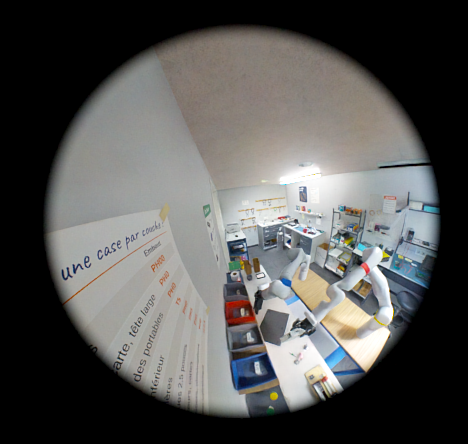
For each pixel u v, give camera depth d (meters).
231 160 0.809
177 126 0.186
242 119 0.302
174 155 0.193
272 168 1.228
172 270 0.133
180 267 0.163
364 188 0.927
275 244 3.328
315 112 0.208
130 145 0.058
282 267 2.301
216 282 0.436
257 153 0.711
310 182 2.258
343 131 0.261
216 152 0.601
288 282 0.397
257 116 0.286
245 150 0.638
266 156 0.787
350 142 0.330
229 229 2.883
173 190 0.193
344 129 0.242
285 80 0.103
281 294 0.355
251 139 0.486
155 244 0.109
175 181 0.205
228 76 0.099
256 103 0.211
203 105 0.191
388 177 0.469
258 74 0.095
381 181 0.597
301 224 2.891
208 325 0.172
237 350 0.192
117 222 0.052
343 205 1.330
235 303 0.431
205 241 0.434
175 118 0.163
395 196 0.422
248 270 1.169
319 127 0.299
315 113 0.213
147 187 0.104
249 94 0.169
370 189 0.820
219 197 3.101
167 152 0.157
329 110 0.170
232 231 2.911
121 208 0.059
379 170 0.577
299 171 1.427
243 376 0.101
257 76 0.102
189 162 0.327
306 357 0.204
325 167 1.059
